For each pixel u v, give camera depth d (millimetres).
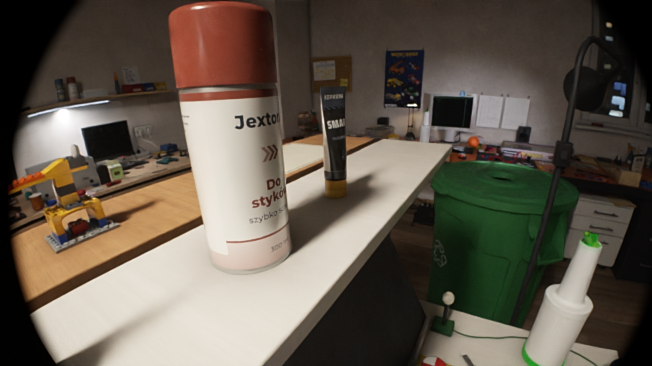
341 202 325
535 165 2008
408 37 2747
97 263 214
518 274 1251
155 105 2582
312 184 384
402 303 637
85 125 2083
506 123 2580
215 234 195
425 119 2626
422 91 2868
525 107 2451
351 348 469
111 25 2070
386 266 630
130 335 149
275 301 178
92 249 233
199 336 151
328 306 193
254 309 172
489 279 1295
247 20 151
